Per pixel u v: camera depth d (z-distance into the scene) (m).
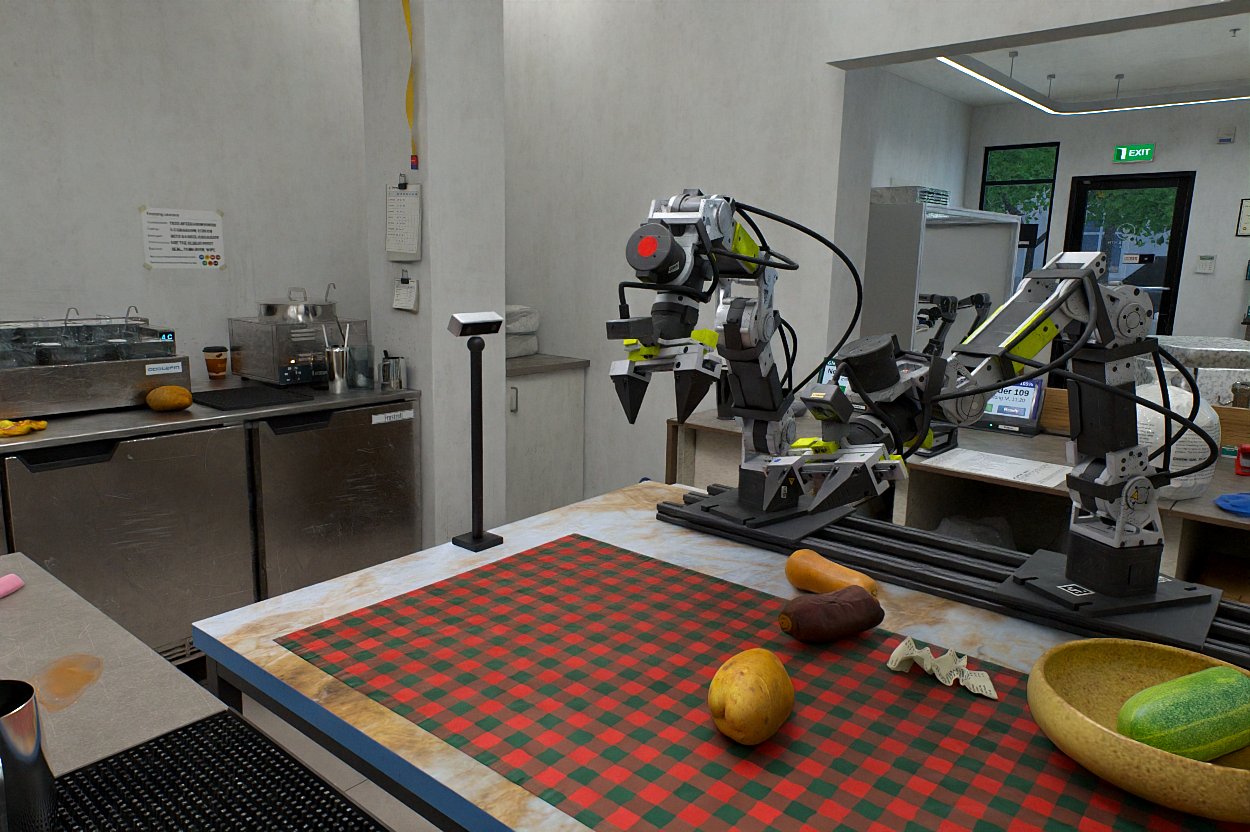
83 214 2.912
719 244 1.114
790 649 1.035
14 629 1.042
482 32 2.931
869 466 0.877
